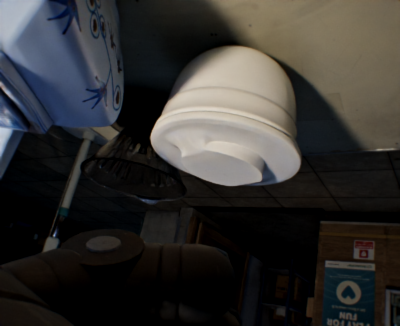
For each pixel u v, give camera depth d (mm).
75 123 276
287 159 304
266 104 287
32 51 206
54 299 84
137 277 94
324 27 300
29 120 248
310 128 434
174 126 293
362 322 2427
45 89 235
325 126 425
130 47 367
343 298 2536
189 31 332
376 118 393
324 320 2537
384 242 2557
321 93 374
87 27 220
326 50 321
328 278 2633
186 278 95
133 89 432
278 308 4364
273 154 300
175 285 94
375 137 425
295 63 343
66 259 91
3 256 4971
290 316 4483
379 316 2396
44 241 4838
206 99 285
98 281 92
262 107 285
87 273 90
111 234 106
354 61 326
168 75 396
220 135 289
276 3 288
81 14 210
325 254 2709
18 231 5153
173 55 365
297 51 329
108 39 258
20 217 4488
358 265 2575
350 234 2679
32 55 209
